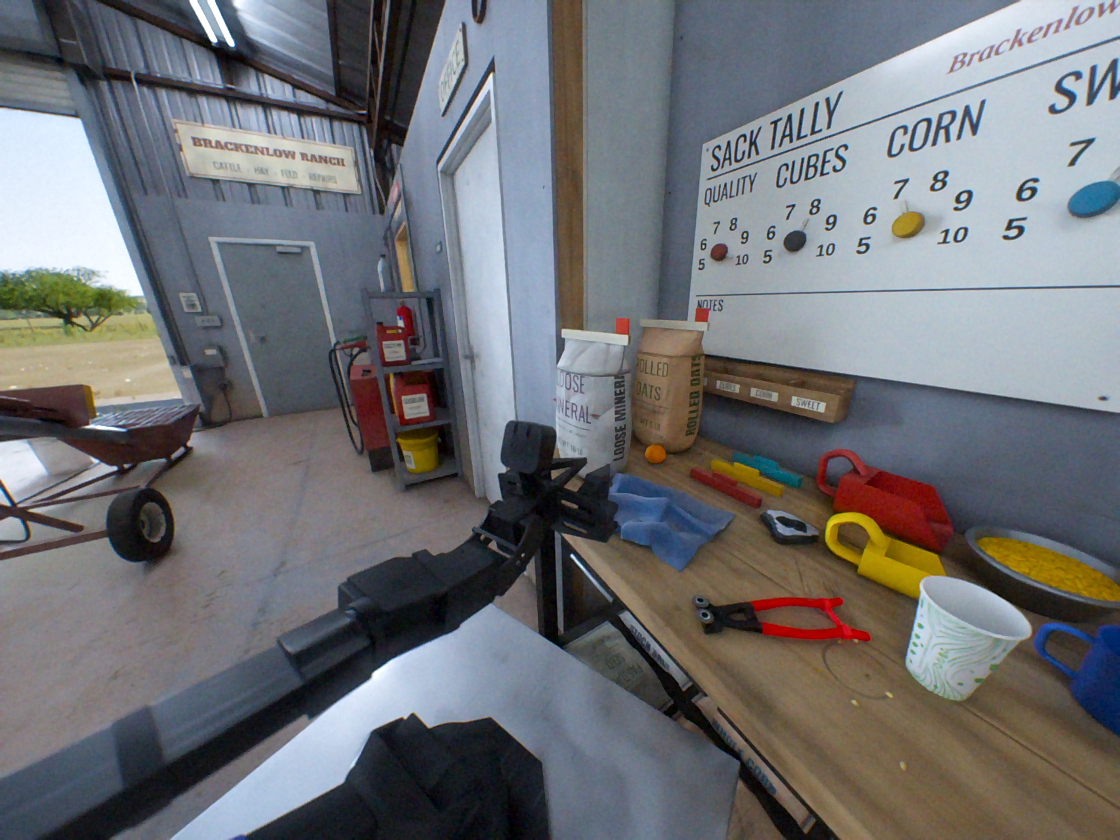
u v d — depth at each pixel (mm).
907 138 578
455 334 2101
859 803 281
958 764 302
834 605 461
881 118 601
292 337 4221
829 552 574
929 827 265
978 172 518
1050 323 485
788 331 805
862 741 322
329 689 188
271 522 2165
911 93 563
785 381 842
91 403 2262
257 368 4130
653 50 921
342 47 3184
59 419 2110
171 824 871
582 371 733
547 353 1075
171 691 1193
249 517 2218
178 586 1659
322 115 3880
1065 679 366
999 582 468
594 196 951
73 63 2745
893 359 649
